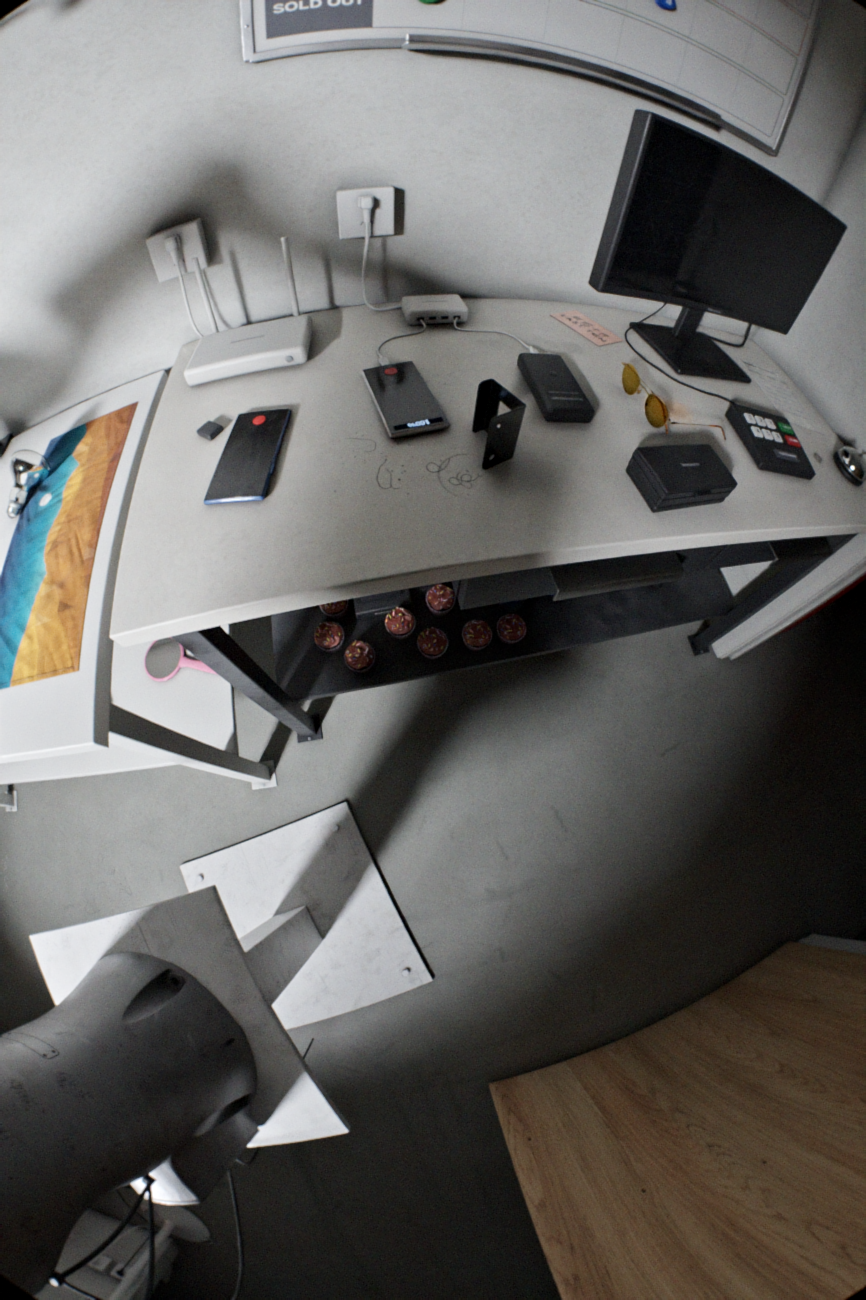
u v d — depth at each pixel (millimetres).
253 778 926
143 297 459
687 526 449
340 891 926
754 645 1102
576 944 907
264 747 1055
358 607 960
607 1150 395
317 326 571
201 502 425
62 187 203
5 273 266
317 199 411
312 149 326
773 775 1084
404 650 961
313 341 551
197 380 494
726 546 561
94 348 497
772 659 1233
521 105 288
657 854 998
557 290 644
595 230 516
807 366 623
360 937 886
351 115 284
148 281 436
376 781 1043
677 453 440
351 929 892
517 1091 680
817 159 227
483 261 574
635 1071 625
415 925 916
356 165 369
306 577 395
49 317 392
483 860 985
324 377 513
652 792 1061
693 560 581
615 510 447
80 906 825
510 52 176
